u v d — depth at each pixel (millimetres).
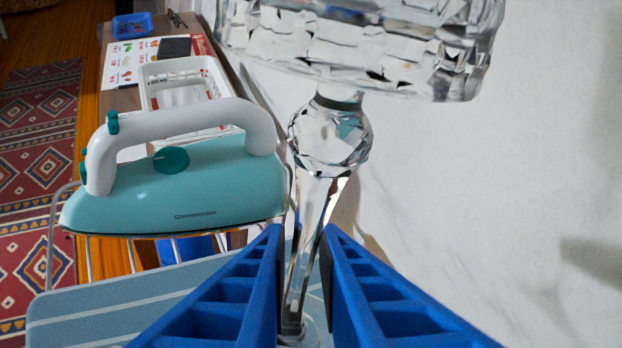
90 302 330
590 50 197
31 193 1445
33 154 1617
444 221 365
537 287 270
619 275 201
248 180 420
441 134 348
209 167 410
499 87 276
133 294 349
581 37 200
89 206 375
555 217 248
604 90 194
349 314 61
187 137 611
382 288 71
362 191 498
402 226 431
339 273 78
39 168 1561
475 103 302
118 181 377
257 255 95
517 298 291
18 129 1725
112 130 332
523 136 264
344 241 105
